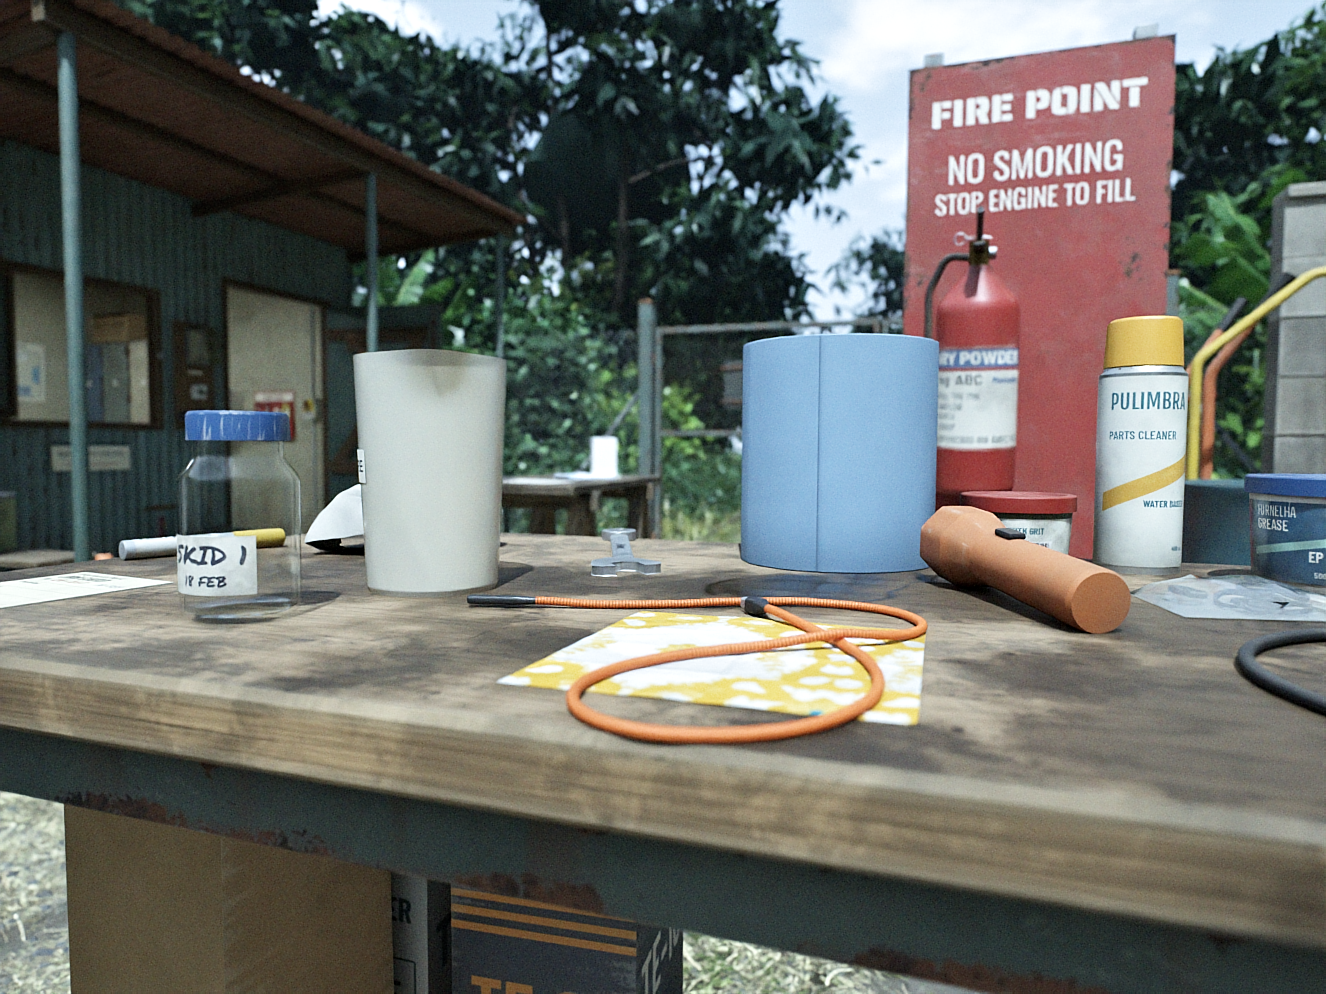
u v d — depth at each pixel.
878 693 0.328
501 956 0.732
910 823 0.259
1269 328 2.986
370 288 5.000
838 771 0.268
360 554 0.779
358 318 6.537
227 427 0.461
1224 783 0.254
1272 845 0.227
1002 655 0.411
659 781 0.286
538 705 0.328
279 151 4.877
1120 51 1.667
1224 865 0.231
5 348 4.358
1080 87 1.694
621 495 3.943
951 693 0.347
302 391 7.006
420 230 6.546
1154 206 1.662
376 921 0.718
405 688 0.349
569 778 0.297
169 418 5.343
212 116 4.363
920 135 1.799
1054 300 1.730
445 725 0.314
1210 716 0.319
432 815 0.348
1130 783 0.254
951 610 0.525
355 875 0.695
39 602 0.529
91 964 0.638
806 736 0.294
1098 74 1.682
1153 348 0.675
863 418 0.670
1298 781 0.256
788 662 0.390
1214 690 0.353
